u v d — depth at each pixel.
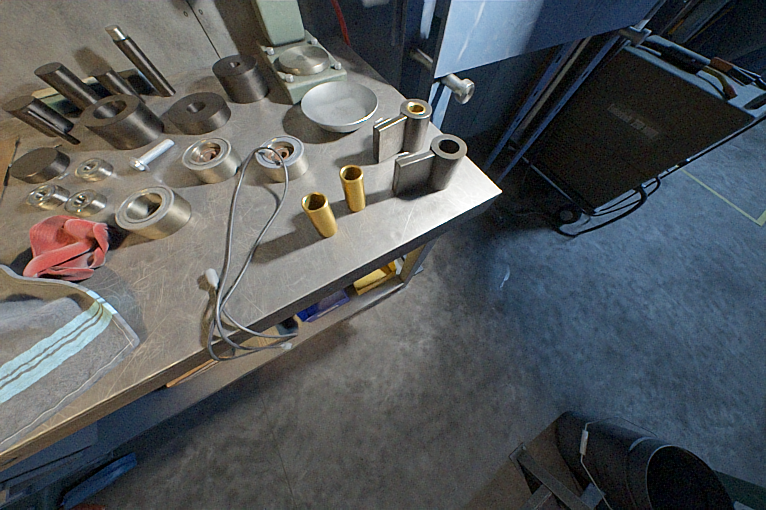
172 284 0.239
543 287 1.157
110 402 0.200
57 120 0.333
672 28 1.346
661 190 1.510
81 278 0.232
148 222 0.241
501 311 1.095
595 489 0.795
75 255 0.235
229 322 0.223
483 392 0.936
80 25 0.328
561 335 1.049
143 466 0.788
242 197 0.295
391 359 0.986
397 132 0.297
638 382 0.962
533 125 1.315
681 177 1.580
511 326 1.063
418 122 0.288
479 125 1.225
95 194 0.274
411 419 0.887
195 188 0.300
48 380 0.190
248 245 0.263
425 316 1.075
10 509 0.677
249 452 0.822
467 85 0.356
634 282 1.184
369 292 0.902
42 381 0.189
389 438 0.857
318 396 0.914
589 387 0.952
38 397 0.184
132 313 0.223
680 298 1.149
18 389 0.186
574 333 1.055
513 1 0.319
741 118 0.644
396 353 0.998
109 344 0.205
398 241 0.271
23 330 0.193
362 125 0.348
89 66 0.367
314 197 0.227
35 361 0.196
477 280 1.165
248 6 0.410
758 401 0.932
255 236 0.269
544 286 1.160
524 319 1.080
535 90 0.791
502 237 1.288
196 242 0.263
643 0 0.471
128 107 0.309
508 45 0.388
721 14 1.491
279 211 0.286
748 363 1.005
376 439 0.854
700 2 1.217
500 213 1.366
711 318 1.103
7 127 0.351
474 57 0.374
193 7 0.376
